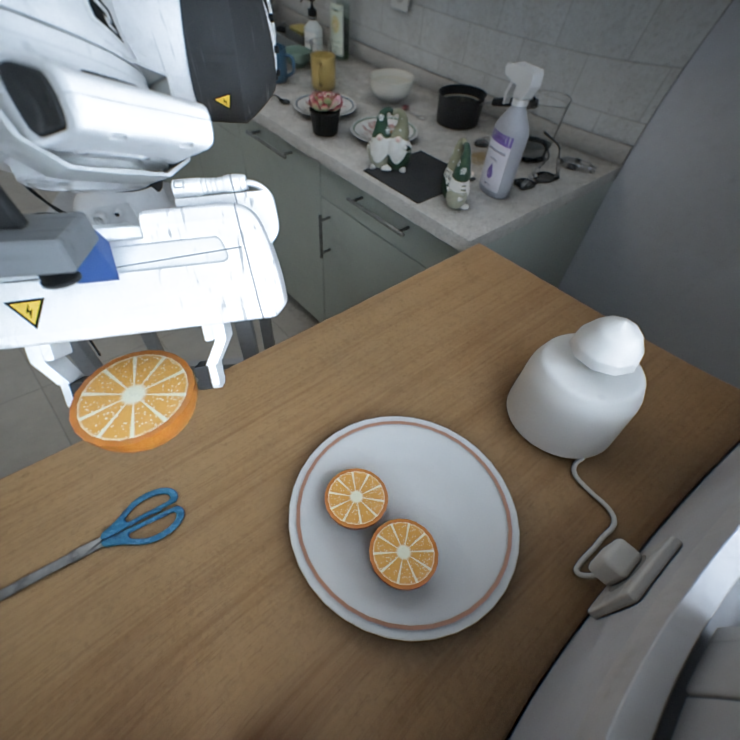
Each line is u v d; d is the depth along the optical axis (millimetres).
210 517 546
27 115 212
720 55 1088
